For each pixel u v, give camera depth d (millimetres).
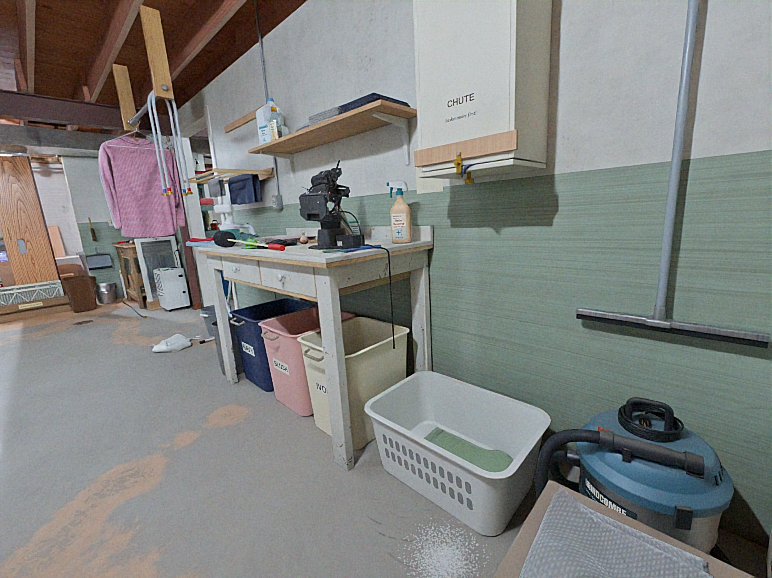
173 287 4004
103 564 1043
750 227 885
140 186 2598
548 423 1170
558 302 1255
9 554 1093
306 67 1997
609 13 1002
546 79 1120
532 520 434
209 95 2970
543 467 936
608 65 1026
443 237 1553
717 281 948
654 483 797
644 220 1035
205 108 3049
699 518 778
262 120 2073
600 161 1085
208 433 1663
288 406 1843
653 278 1046
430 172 1207
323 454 1470
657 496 787
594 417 1008
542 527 408
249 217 2873
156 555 1062
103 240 4794
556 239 1219
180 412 1863
